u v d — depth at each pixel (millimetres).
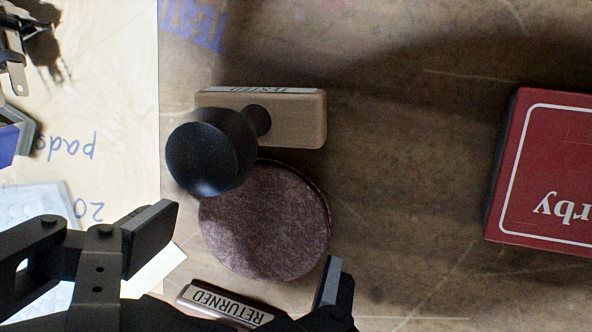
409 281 206
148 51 201
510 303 196
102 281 115
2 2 190
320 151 196
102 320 99
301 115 172
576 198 158
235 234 206
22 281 140
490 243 189
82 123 225
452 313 205
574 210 159
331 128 191
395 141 186
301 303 226
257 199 197
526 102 152
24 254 128
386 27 171
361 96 183
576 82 160
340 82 183
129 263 158
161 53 201
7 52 188
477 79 169
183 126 127
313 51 182
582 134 150
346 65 180
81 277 114
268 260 206
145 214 168
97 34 205
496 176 167
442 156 182
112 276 118
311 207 191
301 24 180
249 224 202
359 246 206
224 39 191
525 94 151
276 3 180
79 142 229
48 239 137
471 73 169
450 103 174
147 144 218
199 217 208
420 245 198
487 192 176
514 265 189
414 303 209
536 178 159
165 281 246
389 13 169
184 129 127
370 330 220
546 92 149
